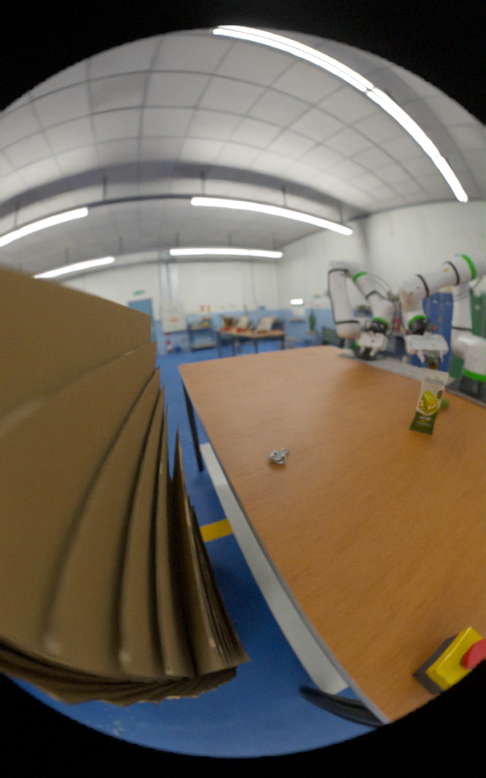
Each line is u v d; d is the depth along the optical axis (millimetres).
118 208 3062
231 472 447
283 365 1257
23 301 84
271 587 653
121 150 1423
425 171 1271
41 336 110
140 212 3503
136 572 146
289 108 941
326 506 332
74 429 136
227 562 975
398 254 3411
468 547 149
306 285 6686
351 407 680
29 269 4145
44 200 1724
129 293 6315
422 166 1195
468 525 184
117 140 1189
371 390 802
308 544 268
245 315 7525
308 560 242
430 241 2554
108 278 5858
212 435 595
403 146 983
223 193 3266
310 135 1414
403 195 2284
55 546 80
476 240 1577
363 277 1106
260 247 7411
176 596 345
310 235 5726
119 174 1975
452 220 1842
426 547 195
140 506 219
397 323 3890
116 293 6139
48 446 98
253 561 784
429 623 82
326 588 194
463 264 450
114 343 284
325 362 1273
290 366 1227
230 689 291
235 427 628
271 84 561
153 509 329
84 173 1599
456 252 2122
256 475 432
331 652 106
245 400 810
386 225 3341
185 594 323
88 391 166
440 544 186
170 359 6563
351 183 2479
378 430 529
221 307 7697
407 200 2398
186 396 1498
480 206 1062
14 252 2742
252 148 1849
